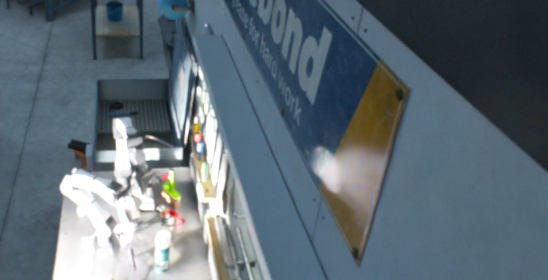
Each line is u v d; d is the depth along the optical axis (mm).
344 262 1113
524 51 582
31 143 4808
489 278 679
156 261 2475
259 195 1432
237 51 2054
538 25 563
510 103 603
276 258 1244
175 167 3349
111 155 3233
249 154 1588
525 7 579
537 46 564
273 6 1559
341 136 1102
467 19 672
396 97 873
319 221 1246
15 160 4588
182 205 2896
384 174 931
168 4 3197
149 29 7145
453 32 700
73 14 7440
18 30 6877
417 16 782
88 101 5480
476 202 698
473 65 663
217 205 2424
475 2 657
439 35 730
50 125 5069
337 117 1119
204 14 2809
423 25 767
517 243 630
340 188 1115
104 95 4033
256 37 1754
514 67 596
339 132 1111
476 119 693
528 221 613
